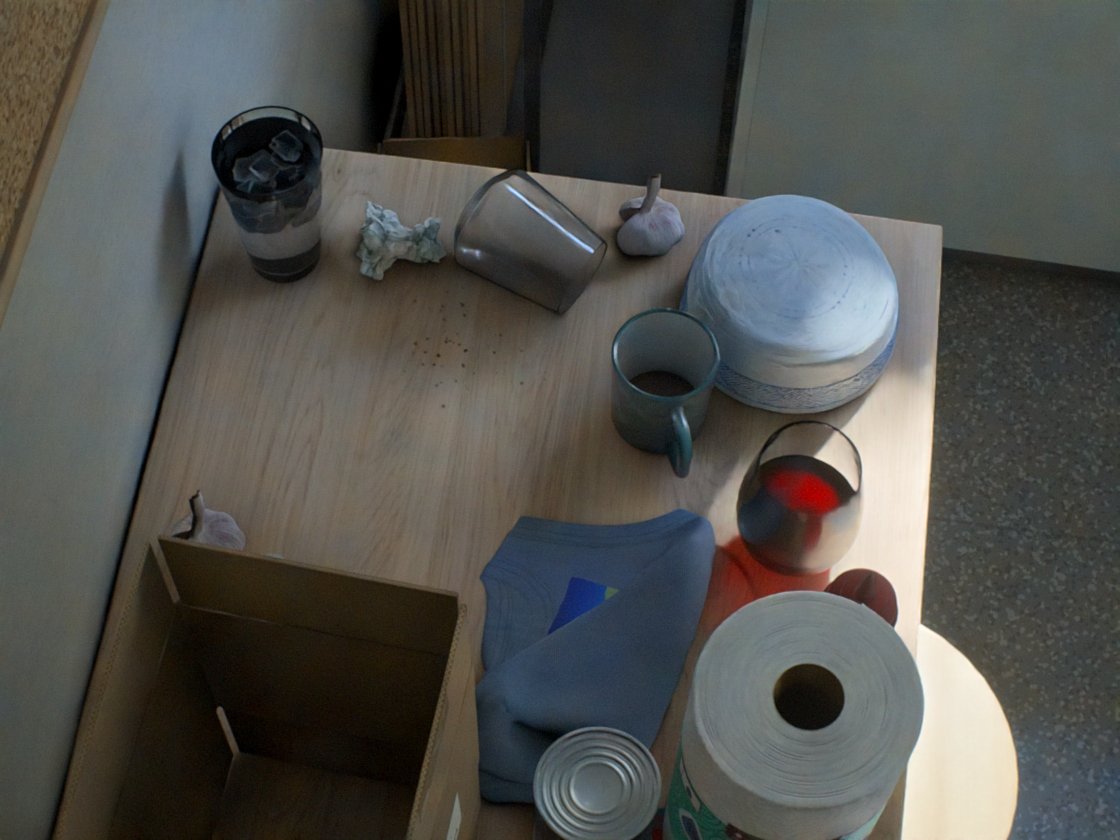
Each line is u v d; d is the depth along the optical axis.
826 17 2.106
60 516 1.393
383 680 1.278
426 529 1.567
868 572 1.367
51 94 1.215
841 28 2.118
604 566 1.550
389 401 1.621
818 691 1.245
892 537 1.566
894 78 2.176
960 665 1.830
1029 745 2.263
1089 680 2.302
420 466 1.593
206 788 1.401
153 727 1.225
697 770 1.232
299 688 1.324
